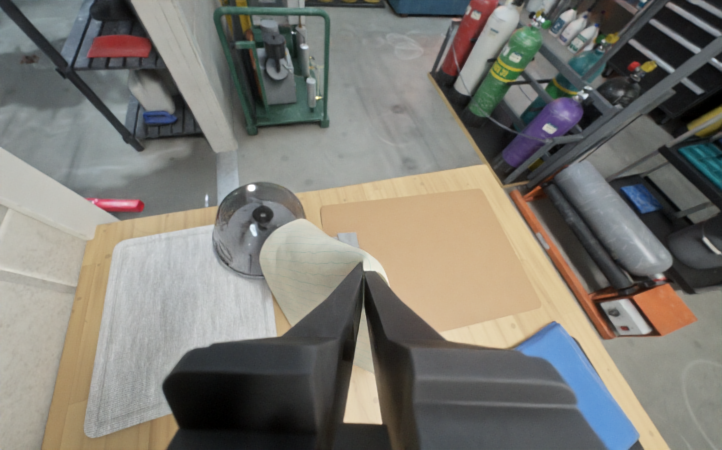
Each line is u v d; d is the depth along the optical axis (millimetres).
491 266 401
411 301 358
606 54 1225
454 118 2018
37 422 251
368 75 2150
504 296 380
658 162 2085
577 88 1365
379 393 84
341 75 2100
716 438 1145
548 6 3030
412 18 2768
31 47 1789
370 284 98
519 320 368
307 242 198
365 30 2510
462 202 456
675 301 1186
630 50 2386
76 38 1130
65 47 1093
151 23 931
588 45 2719
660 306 1163
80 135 1488
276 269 246
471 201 460
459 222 434
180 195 1384
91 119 1554
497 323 362
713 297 1512
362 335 163
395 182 462
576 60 1399
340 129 1792
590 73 1299
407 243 402
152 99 1384
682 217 1594
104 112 1235
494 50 1656
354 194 438
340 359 71
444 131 1926
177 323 308
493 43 1621
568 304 390
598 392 324
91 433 253
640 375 1237
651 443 314
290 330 70
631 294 1225
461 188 476
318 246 178
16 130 1449
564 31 2886
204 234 366
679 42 2076
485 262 403
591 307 1318
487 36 1615
